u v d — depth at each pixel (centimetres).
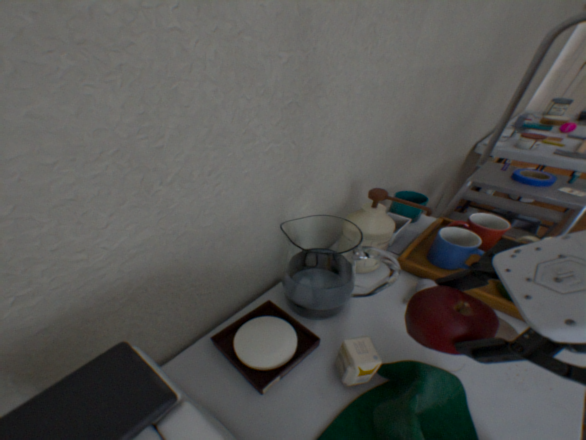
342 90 38.6
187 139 25.8
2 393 26.1
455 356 41.3
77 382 16.8
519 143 128.2
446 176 129.6
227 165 31.0
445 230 55.9
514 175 90.0
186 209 30.1
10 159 17.8
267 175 36.8
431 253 56.4
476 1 53.9
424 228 70.0
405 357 41.1
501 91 116.2
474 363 40.3
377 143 56.1
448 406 35.2
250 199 36.9
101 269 26.6
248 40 25.0
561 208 205.7
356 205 66.1
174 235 30.9
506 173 95.0
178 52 21.4
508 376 38.7
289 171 39.8
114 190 23.5
